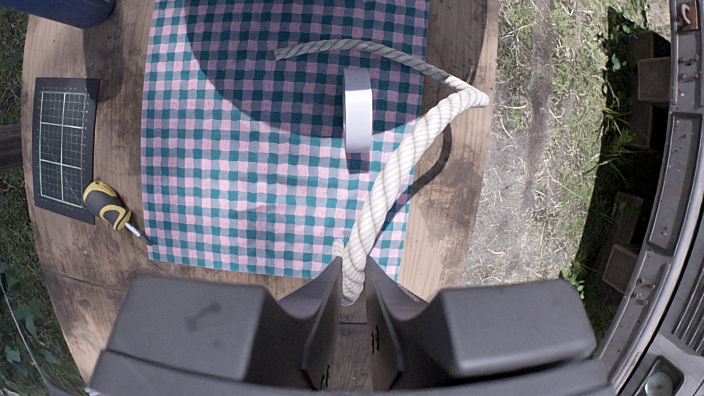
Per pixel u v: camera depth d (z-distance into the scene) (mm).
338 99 284
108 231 303
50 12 167
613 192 1259
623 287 1002
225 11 254
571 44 1067
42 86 247
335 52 273
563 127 1163
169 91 270
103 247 307
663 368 673
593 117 1152
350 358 362
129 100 269
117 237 305
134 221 302
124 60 257
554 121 1155
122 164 285
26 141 264
